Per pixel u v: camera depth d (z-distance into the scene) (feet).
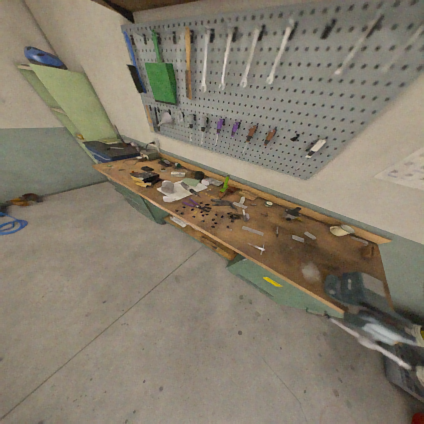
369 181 2.057
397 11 1.113
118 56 2.917
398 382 2.815
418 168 1.692
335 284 1.795
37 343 2.775
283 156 2.429
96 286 3.674
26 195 5.541
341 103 1.623
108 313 3.269
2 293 3.326
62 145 5.442
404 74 1.284
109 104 4.325
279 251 2.205
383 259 2.857
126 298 3.544
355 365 3.074
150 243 4.908
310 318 3.682
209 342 3.085
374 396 2.755
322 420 2.466
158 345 2.954
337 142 1.892
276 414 2.458
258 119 2.232
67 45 3.514
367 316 1.247
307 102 1.775
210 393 2.550
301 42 1.474
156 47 2.232
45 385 2.410
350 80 1.473
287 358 3.033
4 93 3.865
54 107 4.610
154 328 3.159
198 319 3.382
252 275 3.082
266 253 2.145
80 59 3.614
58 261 4.057
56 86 3.695
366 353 3.257
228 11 1.644
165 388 2.534
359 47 1.312
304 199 2.883
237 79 2.011
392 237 2.446
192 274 4.225
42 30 3.630
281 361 2.985
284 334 3.353
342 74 1.474
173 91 2.623
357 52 1.336
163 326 3.204
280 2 1.411
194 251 4.866
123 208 6.157
